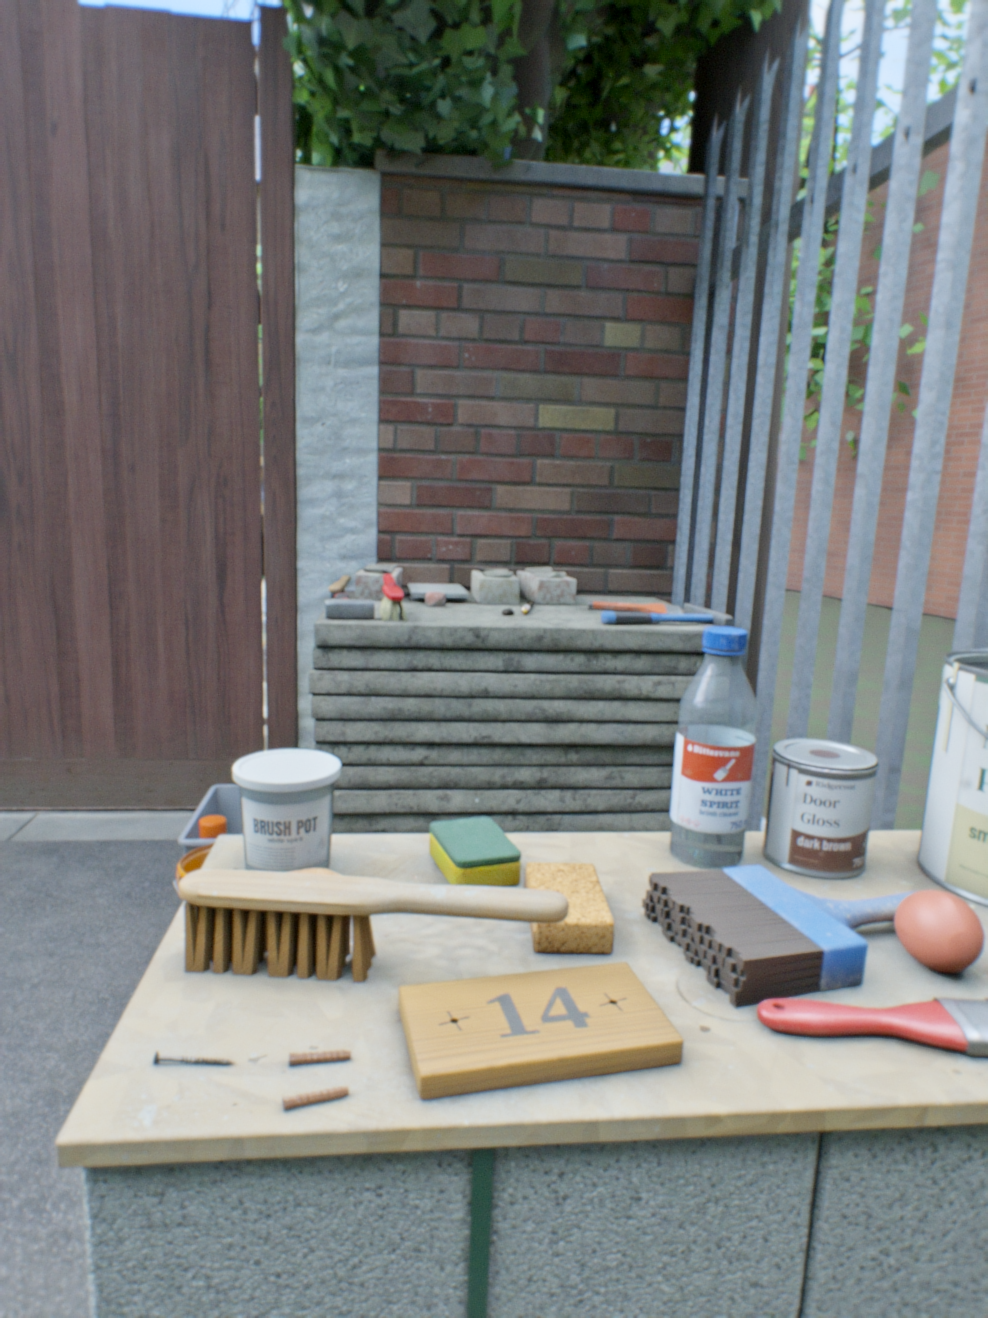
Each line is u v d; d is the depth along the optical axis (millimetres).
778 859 843
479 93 1867
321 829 774
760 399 1851
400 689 1770
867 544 1416
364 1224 502
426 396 2314
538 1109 497
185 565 2456
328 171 2183
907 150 1330
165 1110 485
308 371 2269
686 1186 521
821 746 874
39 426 2344
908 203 1317
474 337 2294
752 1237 534
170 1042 544
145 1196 483
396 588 1842
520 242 2262
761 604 4020
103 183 2249
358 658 1759
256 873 639
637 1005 573
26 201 2237
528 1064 512
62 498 2387
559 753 1845
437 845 811
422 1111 492
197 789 2587
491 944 678
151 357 2341
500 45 1979
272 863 760
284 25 2210
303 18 1569
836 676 1501
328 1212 498
